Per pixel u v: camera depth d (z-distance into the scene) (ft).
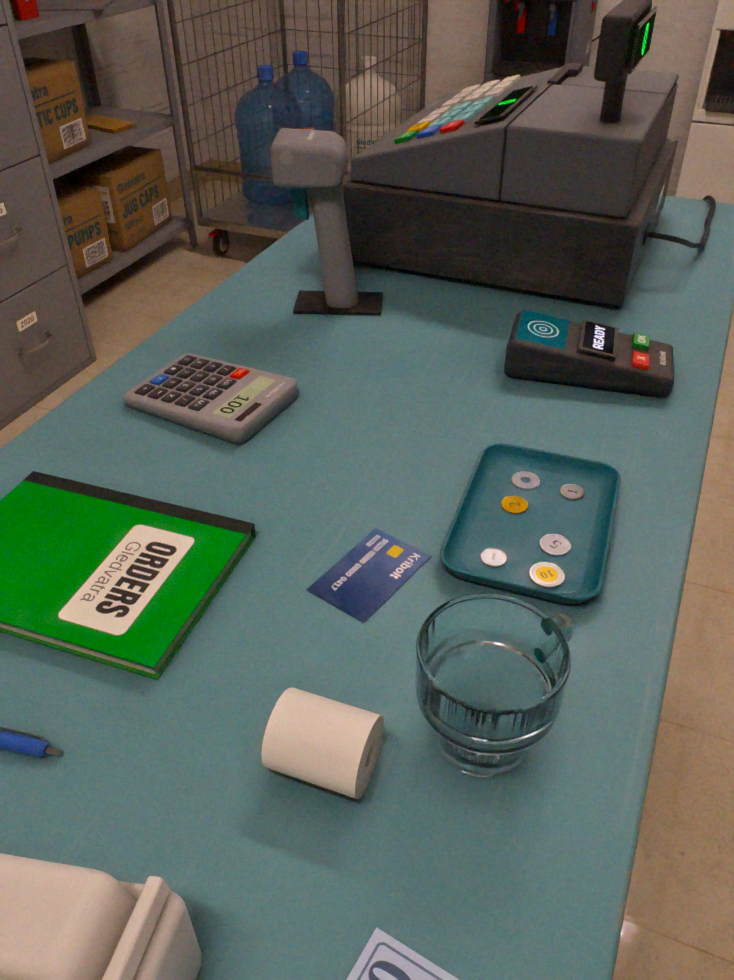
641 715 1.678
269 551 2.074
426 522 2.157
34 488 2.211
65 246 7.901
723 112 8.812
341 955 1.321
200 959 1.289
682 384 2.688
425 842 1.469
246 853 1.456
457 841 1.470
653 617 1.888
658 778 4.806
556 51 9.360
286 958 1.318
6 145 6.968
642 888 4.303
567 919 1.362
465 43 10.623
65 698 1.723
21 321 7.604
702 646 5.586
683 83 9.894
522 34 9.399
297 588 1.971
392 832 1.485
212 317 3.094
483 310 3.121
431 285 3.299
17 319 7.564
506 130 2.913
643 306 3.137
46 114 8.403
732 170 9.102
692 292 3.230
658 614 1.895
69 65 8.580
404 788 1.553
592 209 2.938
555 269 3.091
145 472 2.338
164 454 2.406
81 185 9.642
